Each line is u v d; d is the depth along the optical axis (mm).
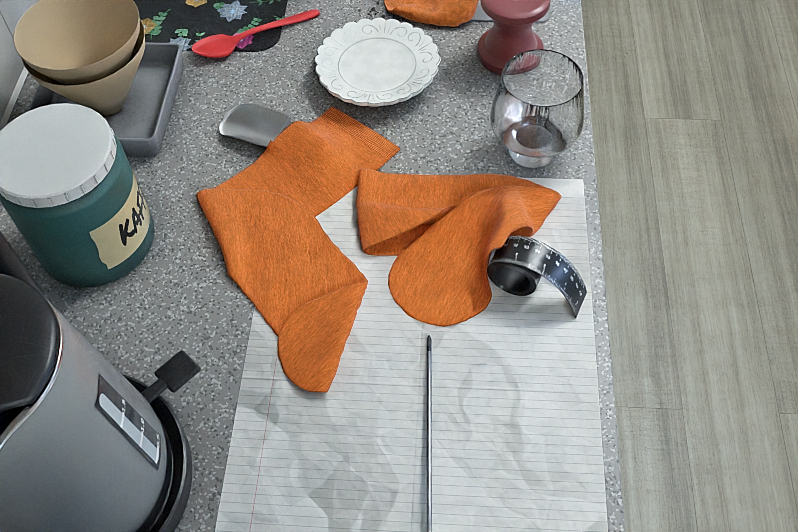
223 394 728
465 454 691
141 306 779
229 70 945
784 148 2044
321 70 905
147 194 851
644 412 1682
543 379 726
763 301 1812
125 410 593
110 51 890
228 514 670
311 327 753
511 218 763
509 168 855
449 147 873
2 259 619
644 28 2289
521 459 687
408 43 931
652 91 2160
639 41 2262
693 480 1603
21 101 929
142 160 876
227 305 777
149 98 919
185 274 797
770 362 1733
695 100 2139
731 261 1870
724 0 2343
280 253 800
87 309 779
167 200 846
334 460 692
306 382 722
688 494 1589
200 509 673
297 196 840
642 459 1629
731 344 1758
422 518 664
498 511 665
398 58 922
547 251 741
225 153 878
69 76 802
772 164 2018
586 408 710
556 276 735
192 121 904
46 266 778
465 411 712
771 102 2128
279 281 782
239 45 965
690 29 2282
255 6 1001
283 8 997
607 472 679
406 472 685
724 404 1686
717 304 1812
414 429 705
